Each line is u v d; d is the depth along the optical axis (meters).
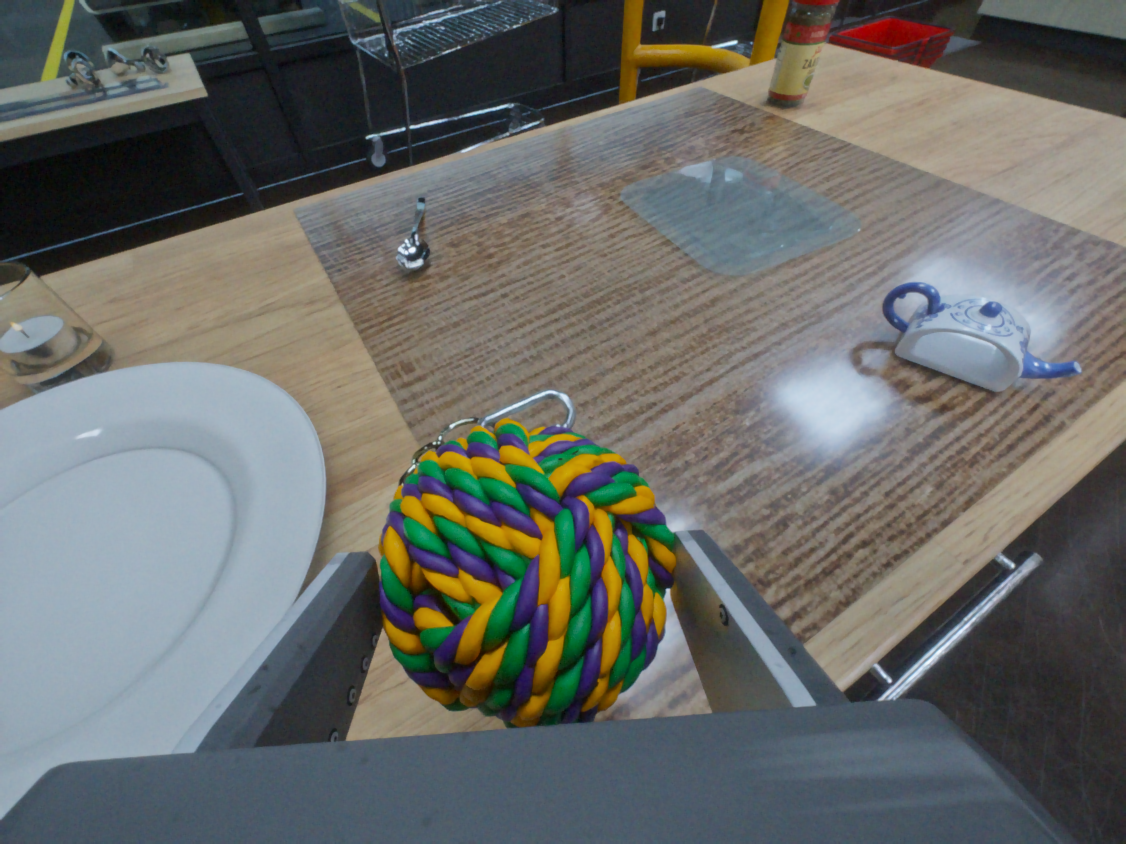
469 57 2.409
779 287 0.361
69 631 0.220
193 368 0.302
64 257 1.986
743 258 0.386
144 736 0.178
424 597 0.101
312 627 0.082
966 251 0.377
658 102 0.608
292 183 2.315
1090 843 0.734
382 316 0.363
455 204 0.467
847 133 0.525
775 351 0.318
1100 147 0.476
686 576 0.104
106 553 0.244
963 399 0.285
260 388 0.288
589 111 2.702
